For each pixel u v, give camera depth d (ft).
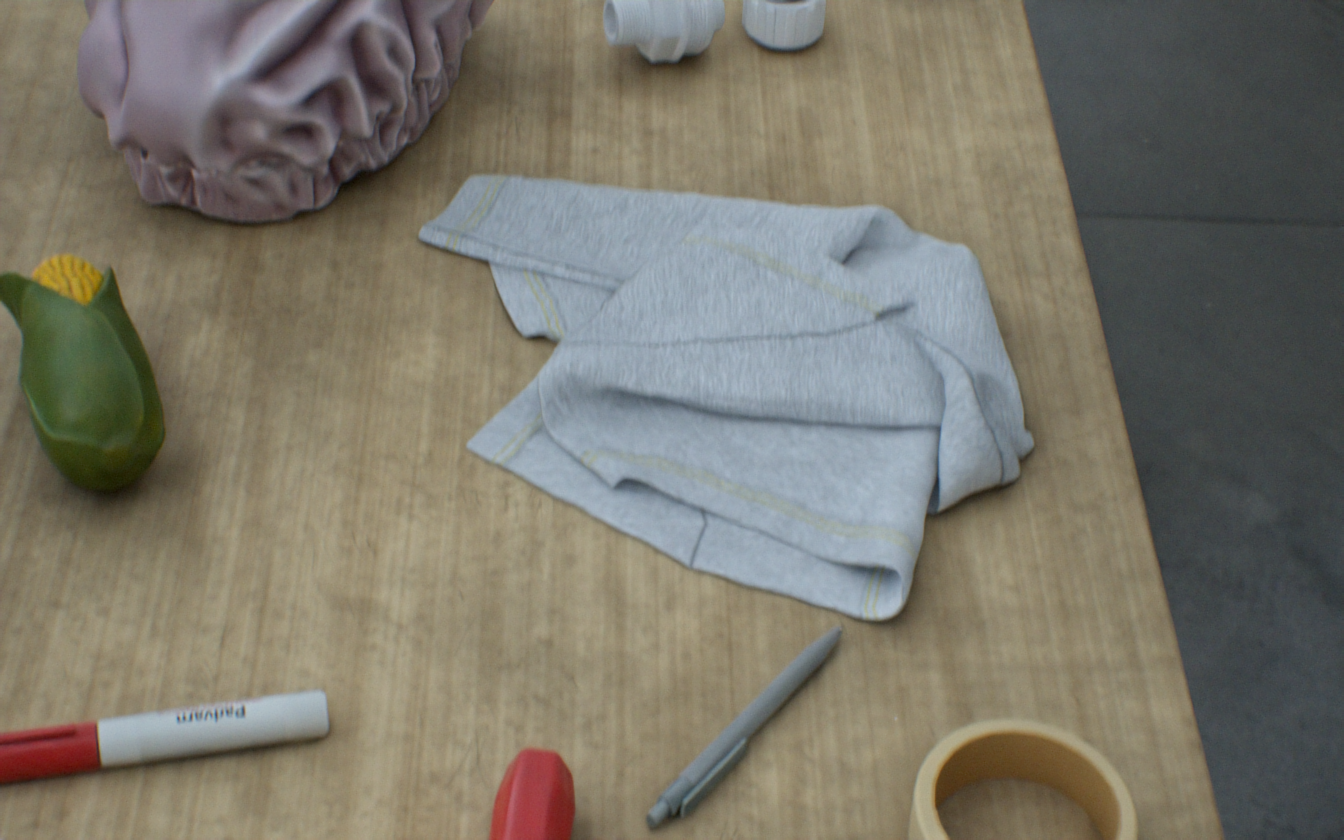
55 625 3.395
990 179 4.361
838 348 3.866
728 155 4.372
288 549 3.536
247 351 3.875
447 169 4.290
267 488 3.633
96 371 3.501
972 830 3.204
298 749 3.246
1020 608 3.528
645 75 4.559
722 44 4.658
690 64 4.597
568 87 4.513
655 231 4.138
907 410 3.749
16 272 3.717
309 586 3.481
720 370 3.781
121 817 3.141
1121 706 3.390
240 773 3.209
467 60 4.564
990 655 3.452
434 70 4.126
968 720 3.354
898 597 3.472
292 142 3.993
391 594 3.478
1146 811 3.246
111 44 4.009
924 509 3.618
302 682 3.339
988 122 4.502
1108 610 3.535
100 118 4.144
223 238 4.099
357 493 3.636
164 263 4.038
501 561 3.542
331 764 3.229
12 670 3.326
